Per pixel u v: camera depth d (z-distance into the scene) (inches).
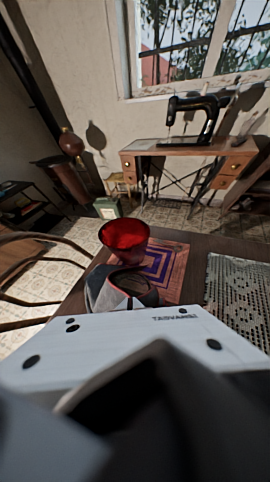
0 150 39.48
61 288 39.48
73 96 36.61
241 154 27.01
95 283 10.37
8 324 12.02
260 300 8.89
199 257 11.69
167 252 12.33
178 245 12.61
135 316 3.24
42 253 49.52
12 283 42.21
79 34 26.81
